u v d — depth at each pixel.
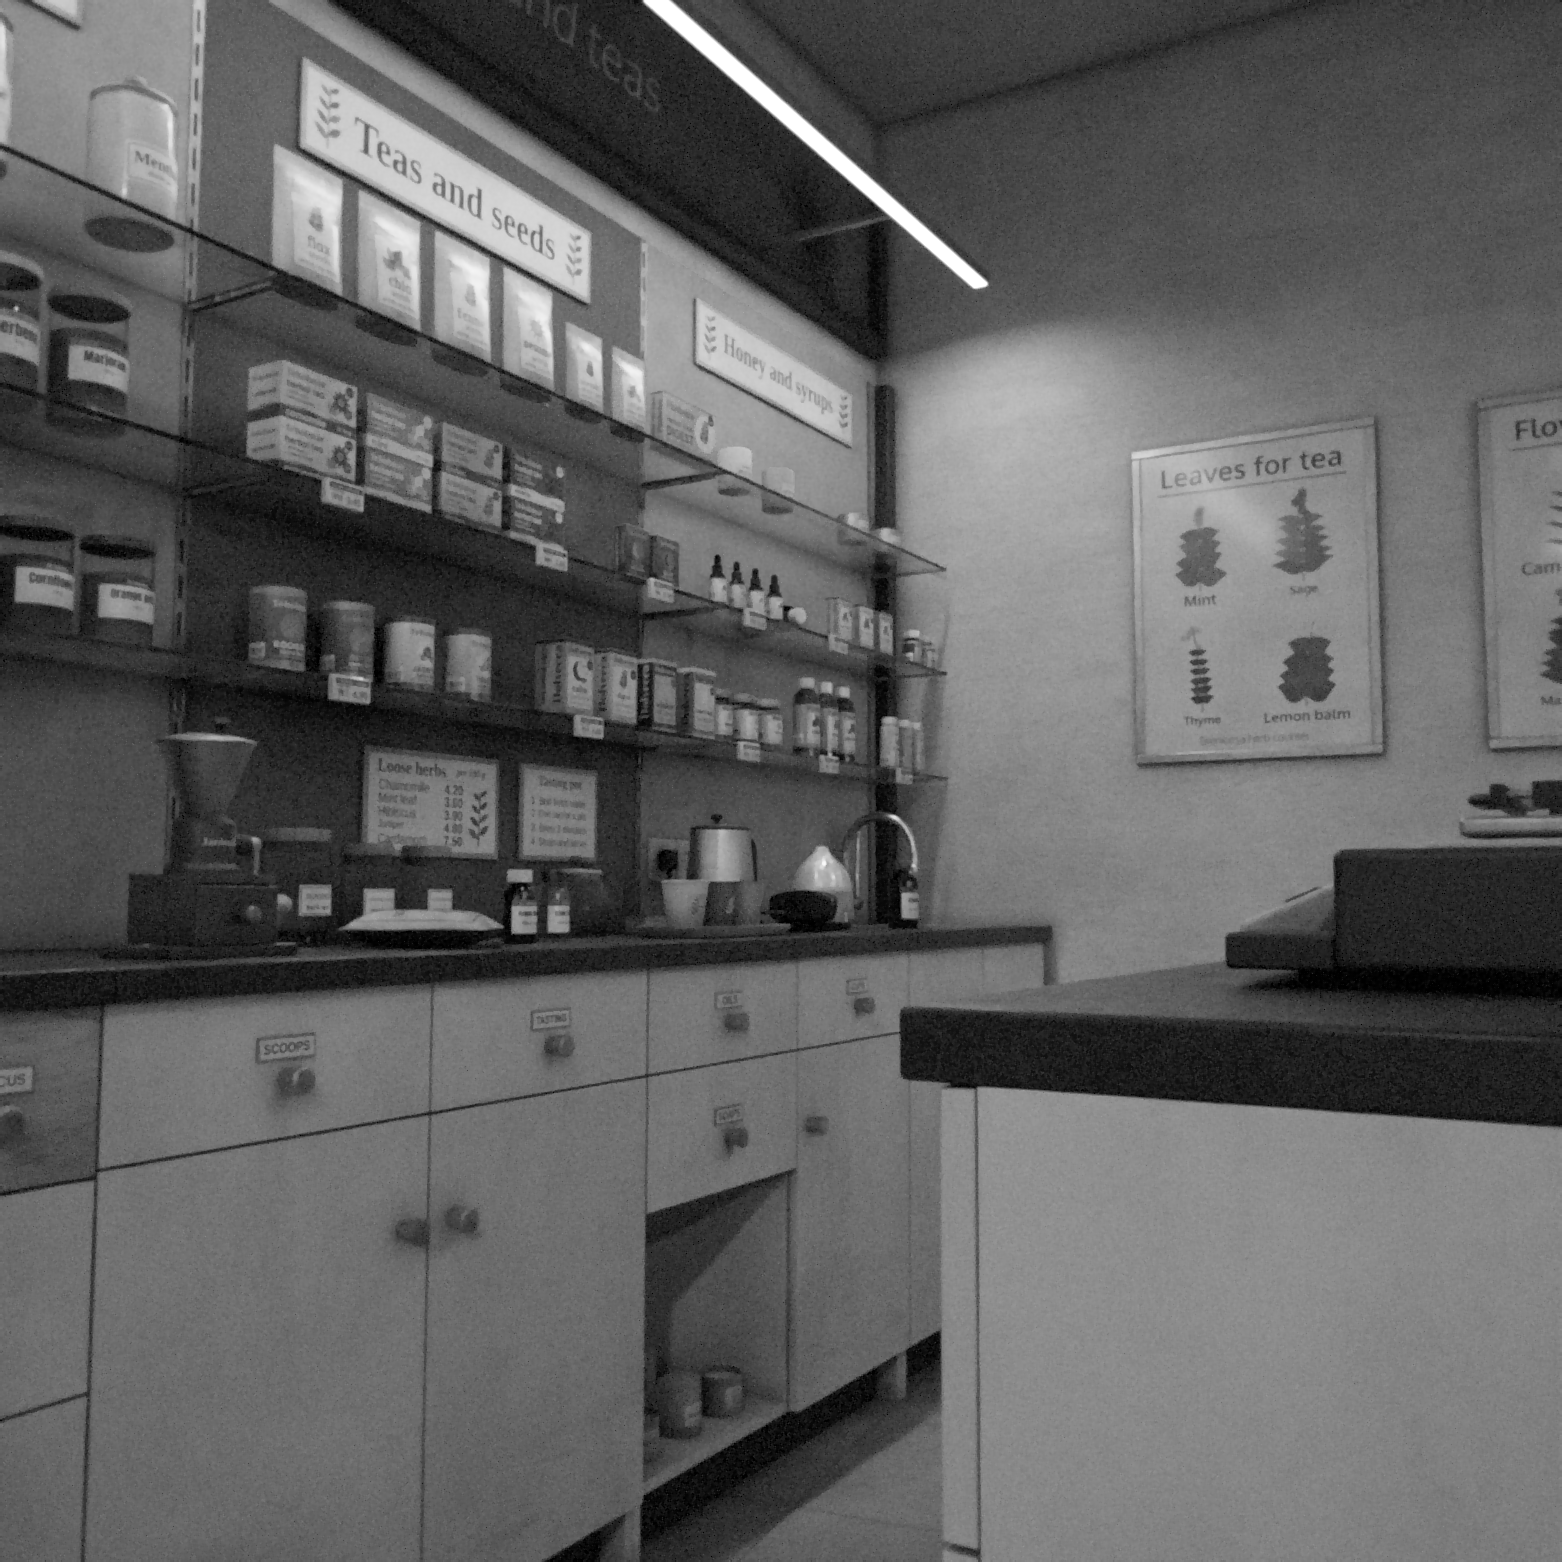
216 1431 1.553
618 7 2.994
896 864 3.217
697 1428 2.400
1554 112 3.190
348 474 2.084
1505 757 3.158
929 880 3.807
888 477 3.869
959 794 3.781
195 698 2.072
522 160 2.753
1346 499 3.343
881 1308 2.831
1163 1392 0.617
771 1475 2.545
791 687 3.479
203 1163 1.551
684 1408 2.386
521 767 2.642
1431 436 3.272
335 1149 1.703
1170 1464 0.614
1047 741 3.672
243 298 2.037
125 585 1.803
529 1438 1.967
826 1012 2.690
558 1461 2.016
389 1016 1.781
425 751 2.442
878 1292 2.823
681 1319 2.671
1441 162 3.298
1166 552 3.541
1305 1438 0.589
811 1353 2.601
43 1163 1.400
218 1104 1.569
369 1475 1.729
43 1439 1.390
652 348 3.046
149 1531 1.482
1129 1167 0.630
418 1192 1.811
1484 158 3.255
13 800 1.839
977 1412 0.659
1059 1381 0.640
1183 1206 0.618
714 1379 2.489
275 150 2.030
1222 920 3.431
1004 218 3.821
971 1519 0.657
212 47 2.136
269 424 1.998
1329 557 3.354
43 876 1.870
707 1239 2.654
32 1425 1.382
